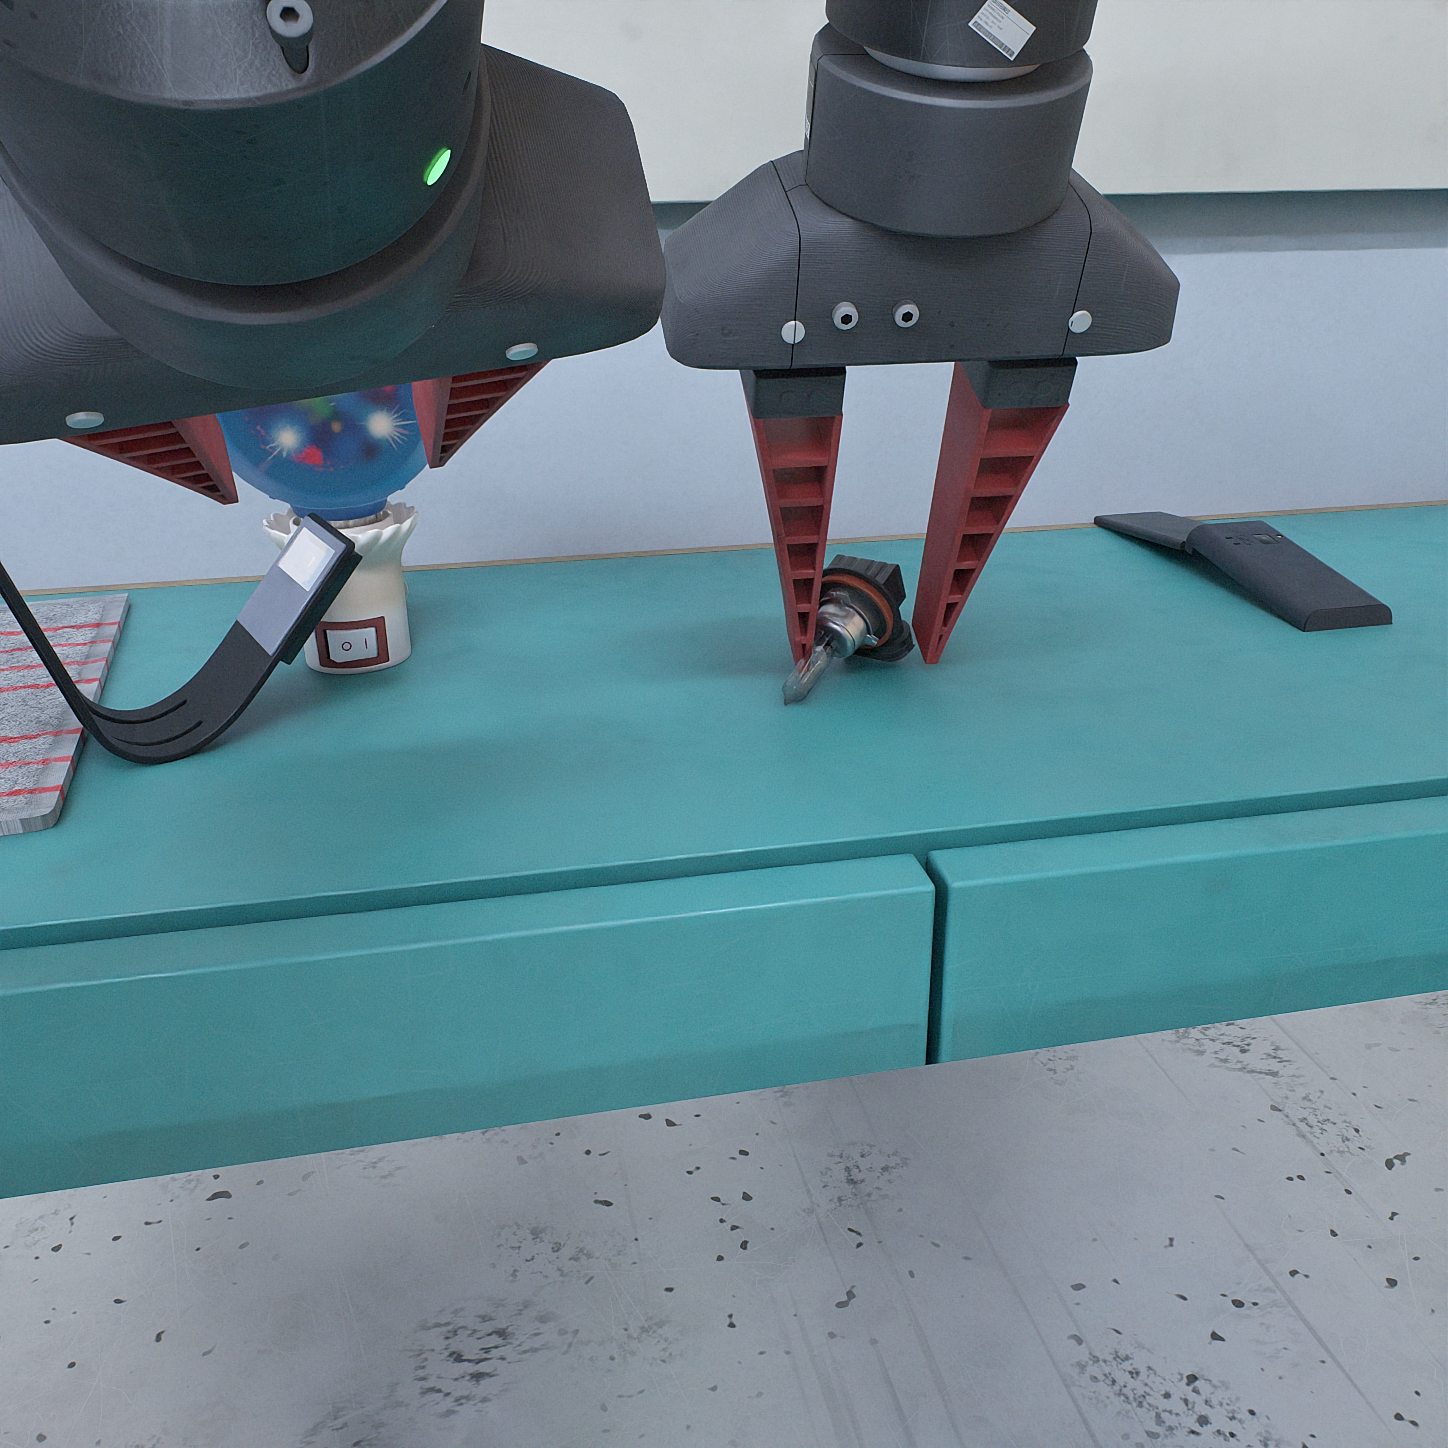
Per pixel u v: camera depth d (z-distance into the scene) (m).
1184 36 0.516
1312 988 0.342
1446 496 0.640
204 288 0.165
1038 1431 0.144
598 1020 0.304
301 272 0.160
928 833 0.325
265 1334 0.158
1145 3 0.509
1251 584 0.486
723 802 0.340
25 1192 0.292
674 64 0.485
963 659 0.437
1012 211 0.295
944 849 0.325
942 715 0.393
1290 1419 0.145
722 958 0.304
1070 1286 0.163
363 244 0.160
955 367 0.372
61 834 0.328
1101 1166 0.182
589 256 0.218
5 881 0.307
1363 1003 0.217
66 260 0.167
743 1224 0.173
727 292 0.310
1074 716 0.391
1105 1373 0.151
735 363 0.322
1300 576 0.481
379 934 0.291
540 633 0.467
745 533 0.579
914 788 0.347
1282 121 0.536
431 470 0.543
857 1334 0.157
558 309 0.218
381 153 0.141
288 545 0.399
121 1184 0.182
